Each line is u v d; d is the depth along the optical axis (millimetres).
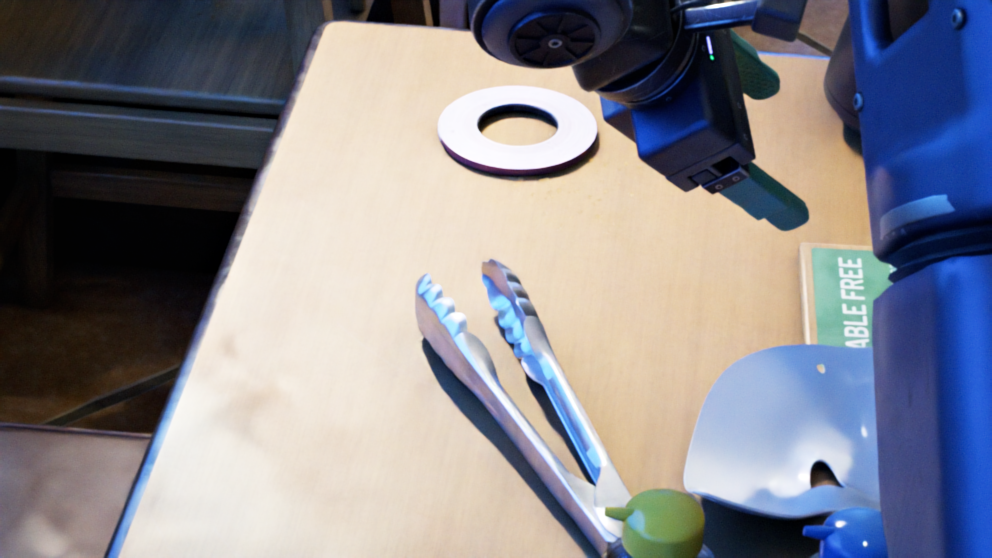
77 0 2026
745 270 1384
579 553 1172
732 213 1435
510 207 1436
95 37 1972
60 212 2583
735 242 1408
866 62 637
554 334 1327
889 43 636
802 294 1348
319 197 1442
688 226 1422
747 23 1164
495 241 1405
